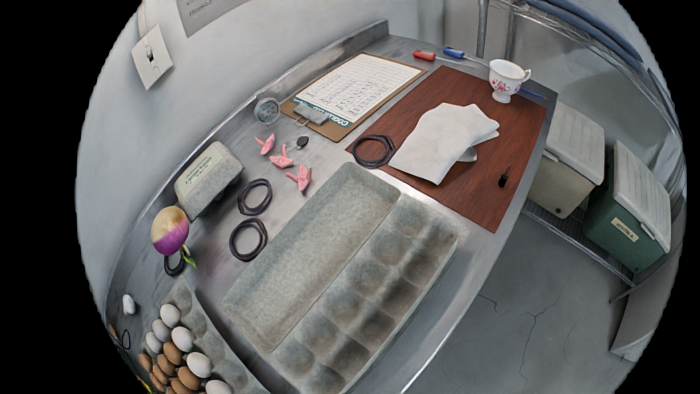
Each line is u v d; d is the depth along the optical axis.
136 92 0.277
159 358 0.209
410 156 0.435
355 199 0.411
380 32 0.742
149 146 0.369
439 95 0.546
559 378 0.774
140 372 0.193
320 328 0.301
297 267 0.356
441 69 0.610
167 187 0.422
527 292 1.095
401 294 0.322
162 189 0.411
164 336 0.248
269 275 0.349
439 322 0.302
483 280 0.326
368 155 0.464
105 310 0.219
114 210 0.312
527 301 1.069
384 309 0.296
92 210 0.228
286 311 0.322
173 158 0.443
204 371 0.225
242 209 0.421
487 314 1.072
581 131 0.796
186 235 0.351
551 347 0.898
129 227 0.369
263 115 0.520
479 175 0.418
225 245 0.390
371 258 0.327
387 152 0.457
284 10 0.482
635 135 0.703
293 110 0.552
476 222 0.373
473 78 0.580
